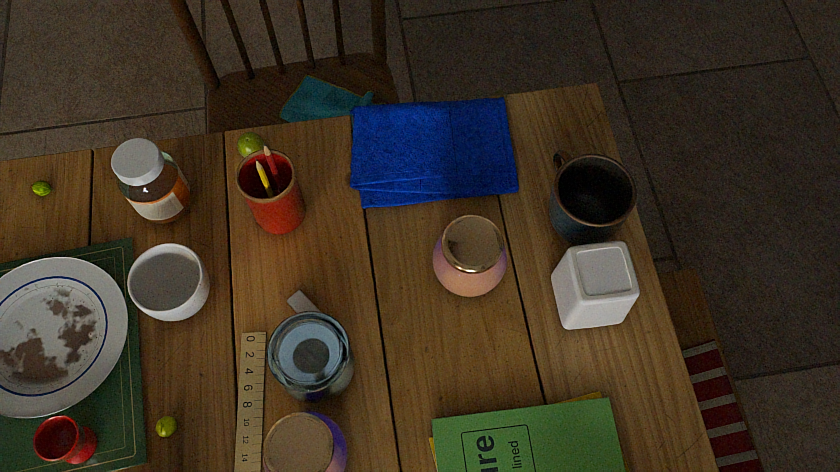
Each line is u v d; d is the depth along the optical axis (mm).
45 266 877
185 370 844
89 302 865
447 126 966
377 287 888
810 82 1932
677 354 852
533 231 919
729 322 1650
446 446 798
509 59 1963
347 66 1391
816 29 2008
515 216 928
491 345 857
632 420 820
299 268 898
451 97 1910
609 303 791
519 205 934
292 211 878
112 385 831
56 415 761
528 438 802
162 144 974
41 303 865
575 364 847
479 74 1942
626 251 809
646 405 827
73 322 855
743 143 1851
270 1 2049
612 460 792
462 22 2016
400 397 831
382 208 933
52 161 962
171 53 1972
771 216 1764
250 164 857
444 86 1925
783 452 1529
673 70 1948
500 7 2043
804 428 1550
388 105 974
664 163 1826
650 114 1888
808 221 1758
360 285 888
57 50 1976
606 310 811
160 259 858
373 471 796
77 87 1925
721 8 2038
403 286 888
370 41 1989
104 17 2025
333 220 925
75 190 944
